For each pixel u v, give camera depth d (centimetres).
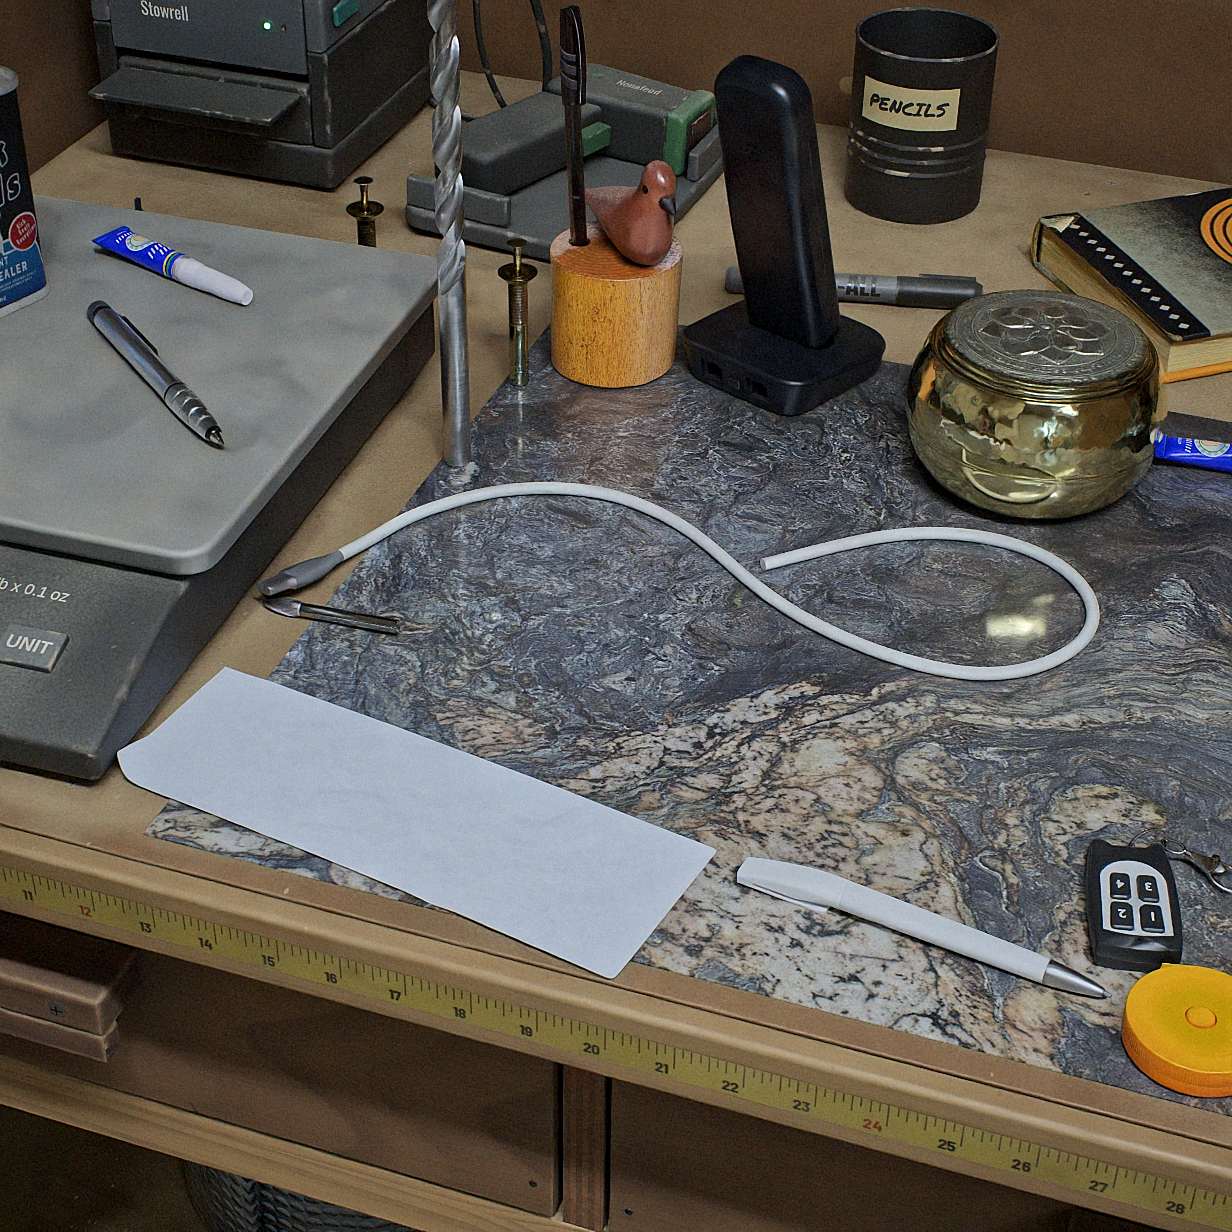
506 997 77.2
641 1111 85.9
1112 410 96.3
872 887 80.7
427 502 101.6
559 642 92.8
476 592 95.7
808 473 104.0
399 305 104.3
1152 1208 72.2
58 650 85.9
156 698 87.5
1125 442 97.1
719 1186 86.8
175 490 90.8
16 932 91.5
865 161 125.7
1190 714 89.4
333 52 123.9
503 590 95.9
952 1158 74.1
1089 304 101.9
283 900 80.0
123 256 107.1
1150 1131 71.6
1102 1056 74.1
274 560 97.7
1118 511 101.7
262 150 128.0
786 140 100.4
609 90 128.3
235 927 80.1
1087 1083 73.2
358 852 81.8
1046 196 129.7
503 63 143.1
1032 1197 81.1
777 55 136.4
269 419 95.6
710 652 92.4
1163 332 110.7
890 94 122.3
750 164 103.0
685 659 92.0
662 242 106.0
